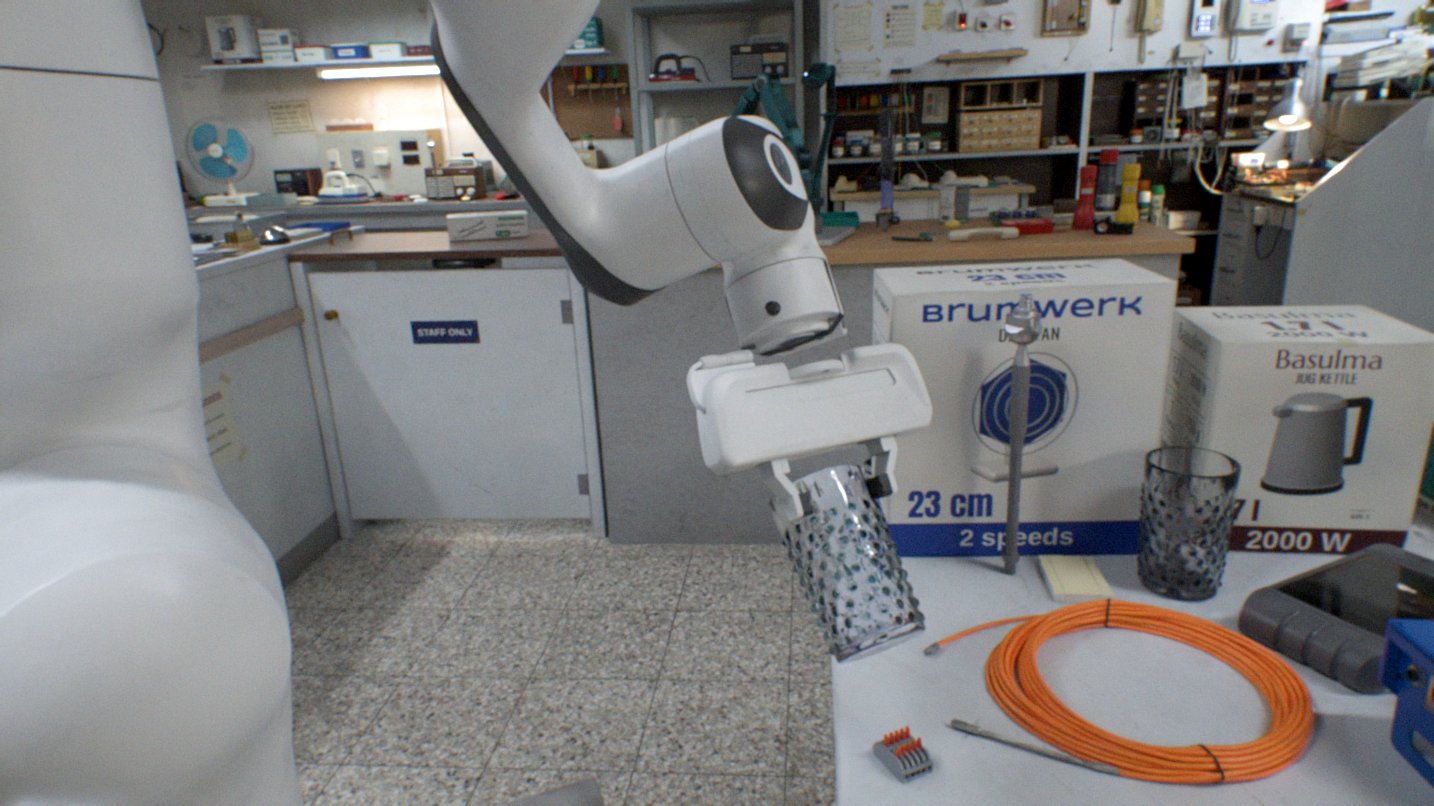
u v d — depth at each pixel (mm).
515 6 478
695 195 629
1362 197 3719
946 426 955
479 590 2518
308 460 2712
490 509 2816
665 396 2595
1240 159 4270
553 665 2157
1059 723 713
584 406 2671
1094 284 909
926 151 4646
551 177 610
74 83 306
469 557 2712
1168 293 906
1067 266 1012
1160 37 4249
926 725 734
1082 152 4429
